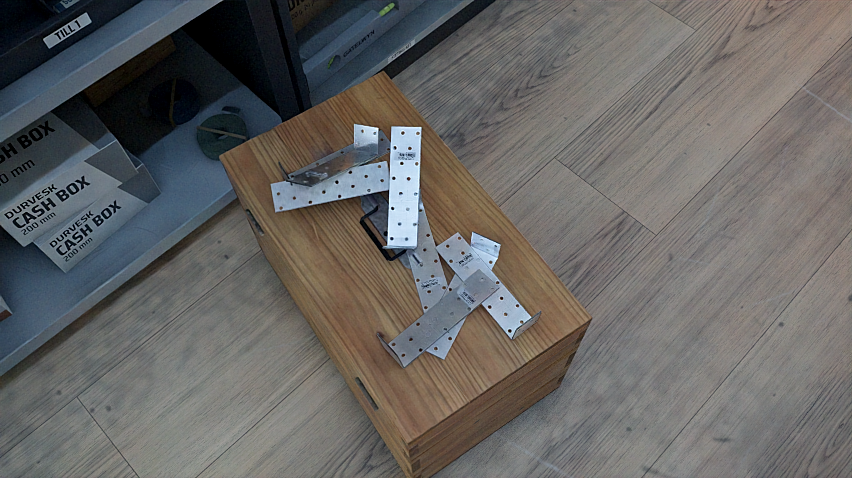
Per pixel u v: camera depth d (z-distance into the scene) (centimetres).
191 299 128.7
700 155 142.0
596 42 156.1
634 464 114.4
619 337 124.4
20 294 117.4
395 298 95.3
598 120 146.3
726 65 152.7
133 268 120.7
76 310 117.0
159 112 131.3
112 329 126.2
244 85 137.4
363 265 97.5
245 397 120.2
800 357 122.4
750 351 123.0
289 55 117.6
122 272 119.3
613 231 134.2
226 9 125.5
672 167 140.7
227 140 128.2
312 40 141.2
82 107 112.5
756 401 118.9
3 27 91.0
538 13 160.3
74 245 116.9
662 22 158.6
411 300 95.0
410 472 103.1
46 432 117.8
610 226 134.7
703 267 130.5
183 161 129.3
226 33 133.8
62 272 119.2
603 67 152.8
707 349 123.2
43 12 91.6
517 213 136.2
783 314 126.1
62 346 124.8
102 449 116.5
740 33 156.8
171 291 129.5
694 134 144.4
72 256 118.0
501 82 151.2
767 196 137.4
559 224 135.0
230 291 129.3
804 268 130.2
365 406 111.5
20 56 86.0
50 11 87.6
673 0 161.7
